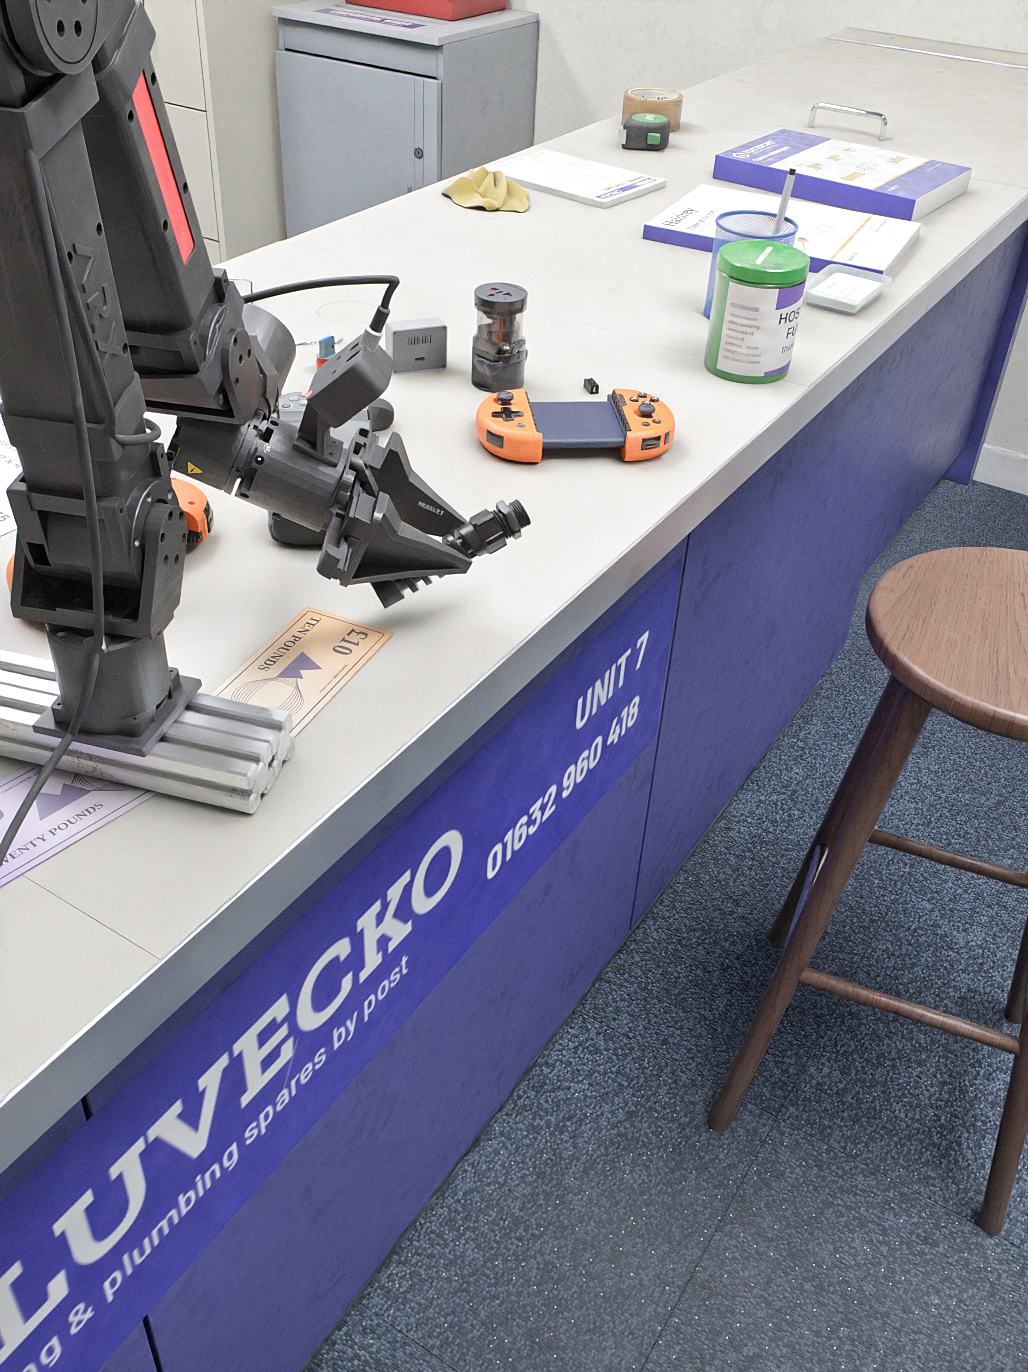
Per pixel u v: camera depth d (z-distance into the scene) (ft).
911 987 6.028
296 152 10.579
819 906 4.622
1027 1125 4.747
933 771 7.313
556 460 3.495
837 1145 5.329
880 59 8.225
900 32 8.978
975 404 9.695
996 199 5.743
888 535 8.633
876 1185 5.188
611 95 10.377
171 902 2.137
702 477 3.452
